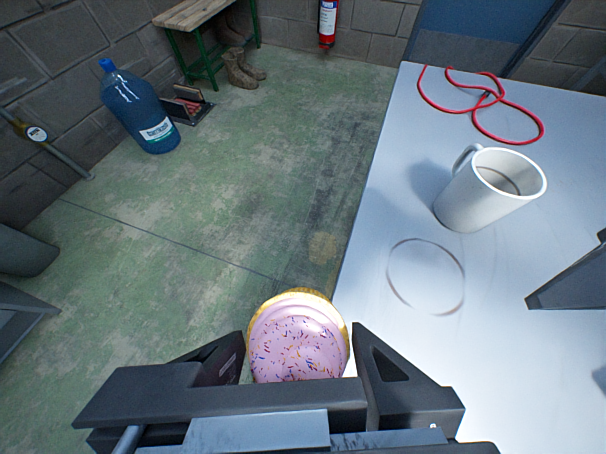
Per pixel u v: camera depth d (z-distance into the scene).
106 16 1.192
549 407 0.216
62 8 1.033
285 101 1.705
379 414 0.077
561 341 0.245
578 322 0.255
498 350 0.240
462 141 0.407
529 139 0.411
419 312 0.259
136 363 0.851
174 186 1.283
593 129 0.427
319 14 1.754
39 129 1.013
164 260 1.058
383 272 0.282
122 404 0.064
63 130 1.169
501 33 1.636
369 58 1.975
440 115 0.445
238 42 1.862
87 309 0.946
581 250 0.300
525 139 0.411
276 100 1.711
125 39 1.307
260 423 0.059
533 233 0.312
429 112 0.449
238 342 0.113
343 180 1.315
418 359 0.235
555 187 0.354
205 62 1.576
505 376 0.228
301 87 1.803
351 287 0.273
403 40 1.790
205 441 0.056
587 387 0.224
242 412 0.061
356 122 1.585
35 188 1.136
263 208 1.211
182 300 0.968
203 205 1.218
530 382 0.226
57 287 0.991
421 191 0.348
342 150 1.442
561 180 0.362
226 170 1.347
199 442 0.056
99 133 1.329
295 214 1.193
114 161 1.377
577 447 0.202
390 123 0.431
